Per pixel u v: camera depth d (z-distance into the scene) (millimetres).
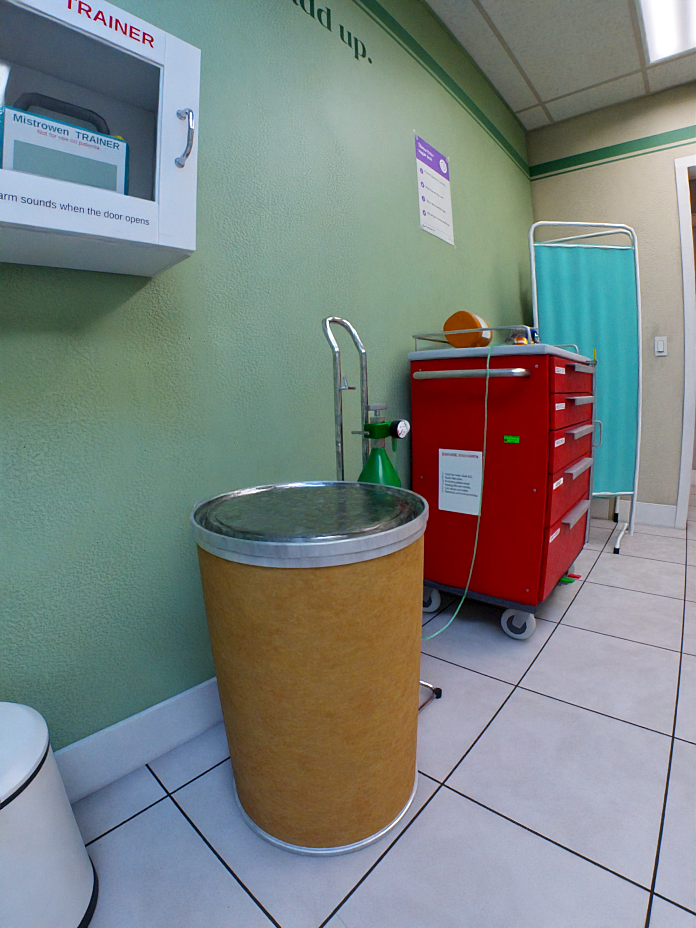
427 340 1674
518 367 1245
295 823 654
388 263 1466
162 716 898
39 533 718
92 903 531
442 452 1456
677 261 2135
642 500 2437
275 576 590
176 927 522
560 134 2447
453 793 785
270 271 1093
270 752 643
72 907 488
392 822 710
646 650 1202
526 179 2580
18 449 685
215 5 870
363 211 1352
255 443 1099
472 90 1961
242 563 603
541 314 2043
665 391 2285
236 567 610
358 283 1354
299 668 606
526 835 667
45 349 709
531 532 1269
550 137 2494
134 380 850
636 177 2199
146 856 637
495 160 2179
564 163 2469
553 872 589
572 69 1932
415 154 1569
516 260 2408
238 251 1014
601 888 549
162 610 917
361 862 642
